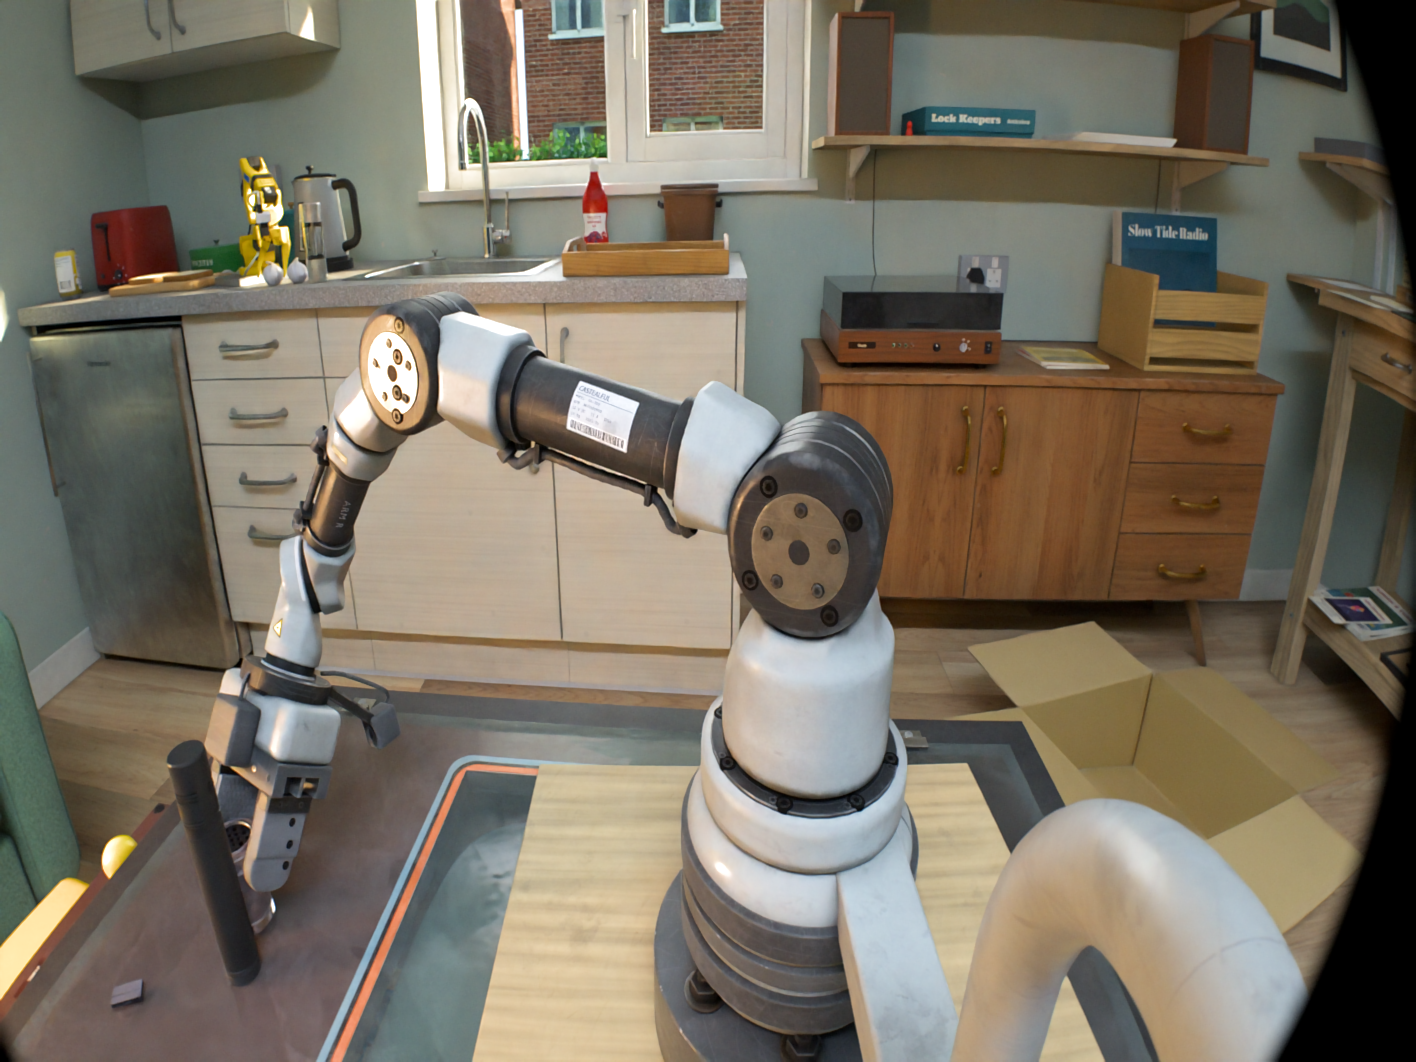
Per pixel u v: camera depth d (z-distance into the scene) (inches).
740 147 86.35
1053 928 5.94
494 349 15.54
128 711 72.56
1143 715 60.47
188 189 88.30
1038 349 74.13
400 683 77.82
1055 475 68.78
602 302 63.06
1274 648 75.57
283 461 70.92
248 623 79.81
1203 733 53.73
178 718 71.88
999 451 68.88
